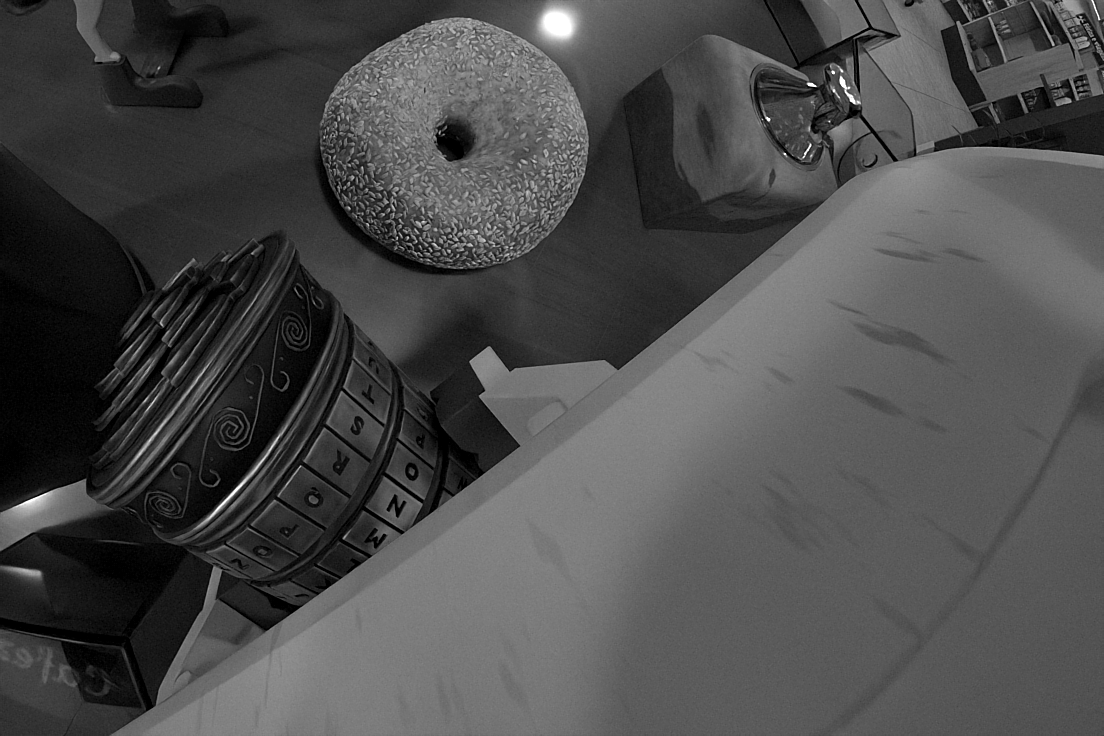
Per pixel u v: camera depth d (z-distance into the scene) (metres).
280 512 0.054
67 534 0.104
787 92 0.177
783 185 0.190
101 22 0.110
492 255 0.167
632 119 0.234
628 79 0.242
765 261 0.051
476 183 0.154
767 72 0.183
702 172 0.198
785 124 0.179
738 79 0.180
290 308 0.058
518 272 0.204
